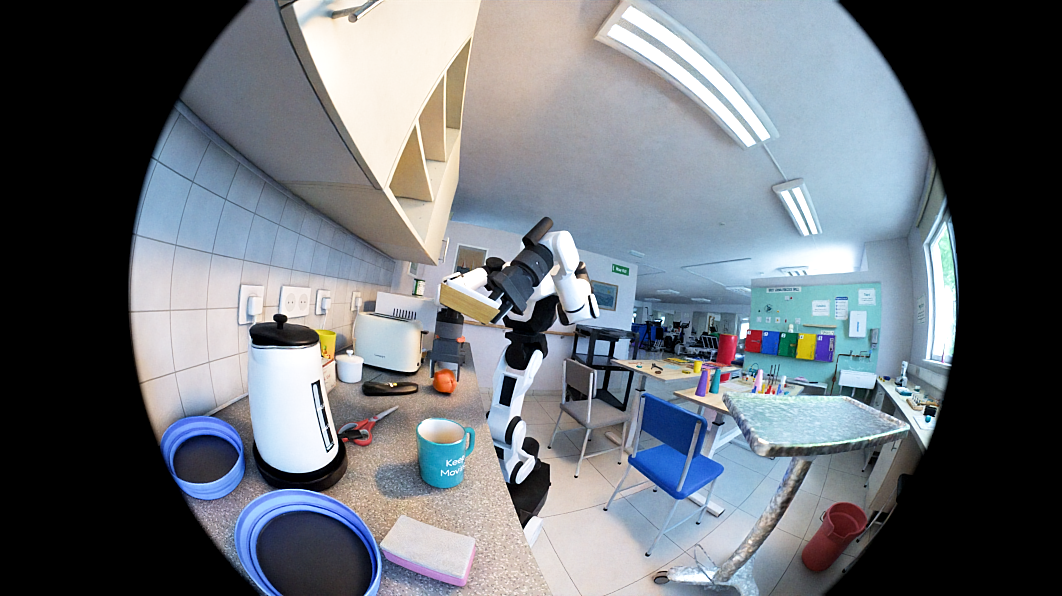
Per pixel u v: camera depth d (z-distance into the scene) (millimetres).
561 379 3171
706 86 718
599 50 757
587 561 602
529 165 2029
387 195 398
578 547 701
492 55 846
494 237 2910
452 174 1193
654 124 1217
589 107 1209
